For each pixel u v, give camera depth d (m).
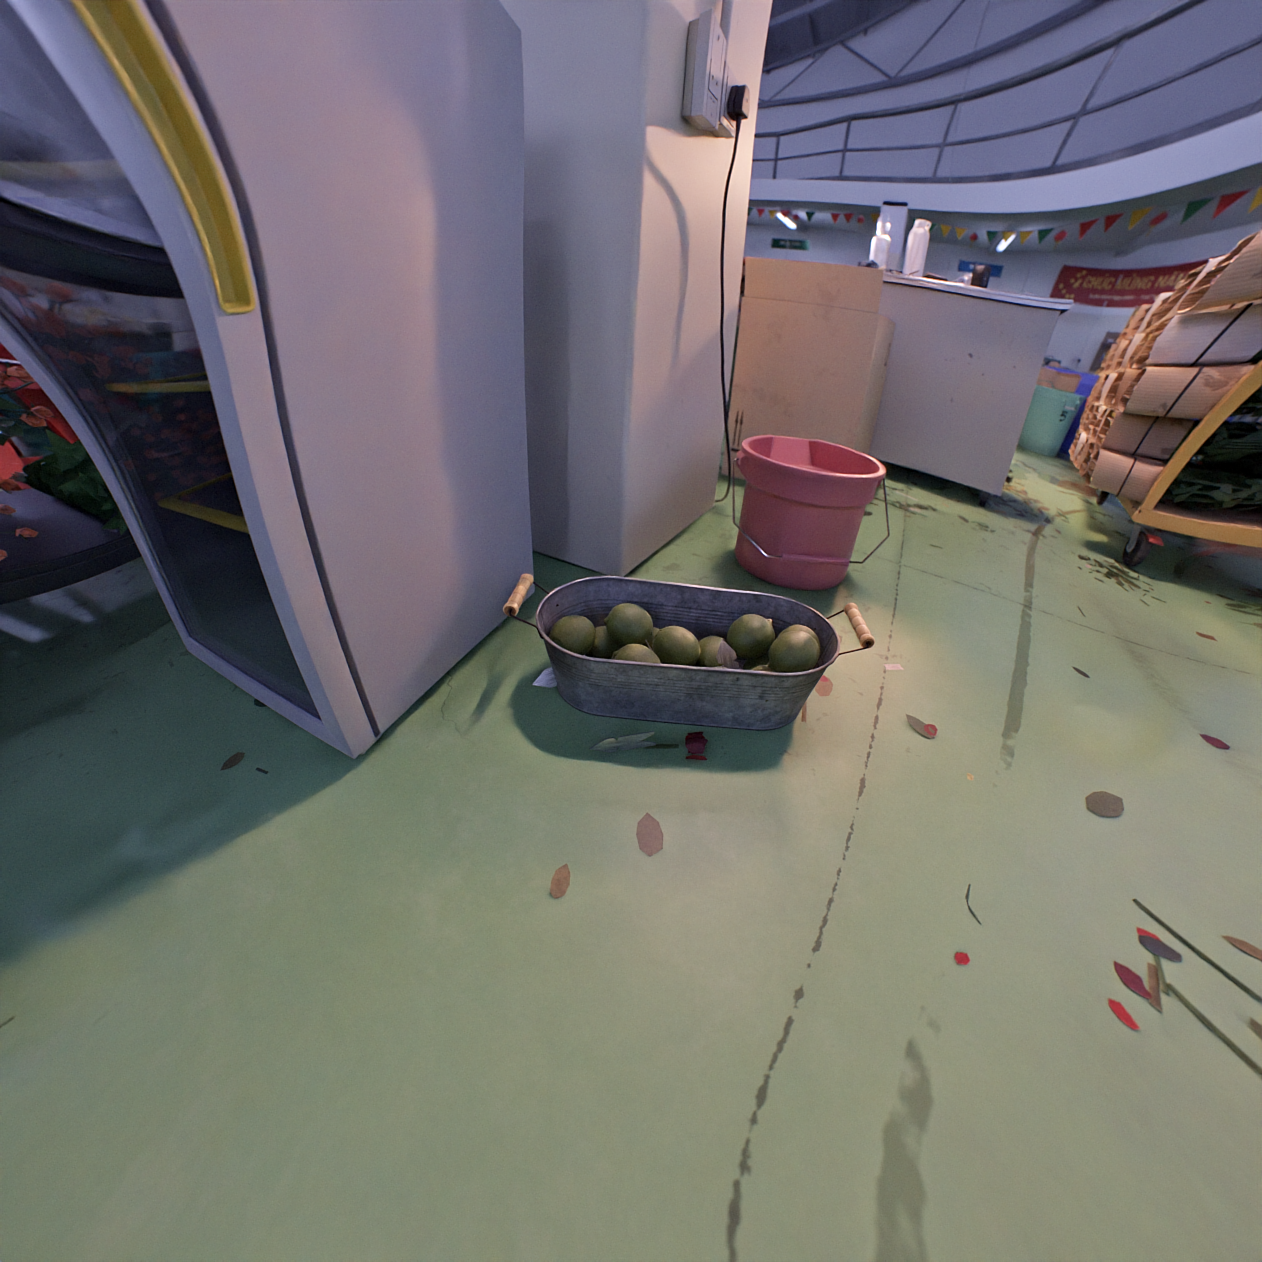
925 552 1.200
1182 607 1.038
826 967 0.387
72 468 0.603
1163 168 4.490
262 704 0.631
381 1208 0.244
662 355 0.826
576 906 0.442
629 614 0.682
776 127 10.694
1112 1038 0.325
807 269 1.167
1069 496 1.982
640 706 0.643
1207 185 4.544
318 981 0.344
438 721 0.641
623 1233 0.239
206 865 0.415
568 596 0.734
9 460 0.981
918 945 0.396
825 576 0.963
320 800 0.514
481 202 0.488
